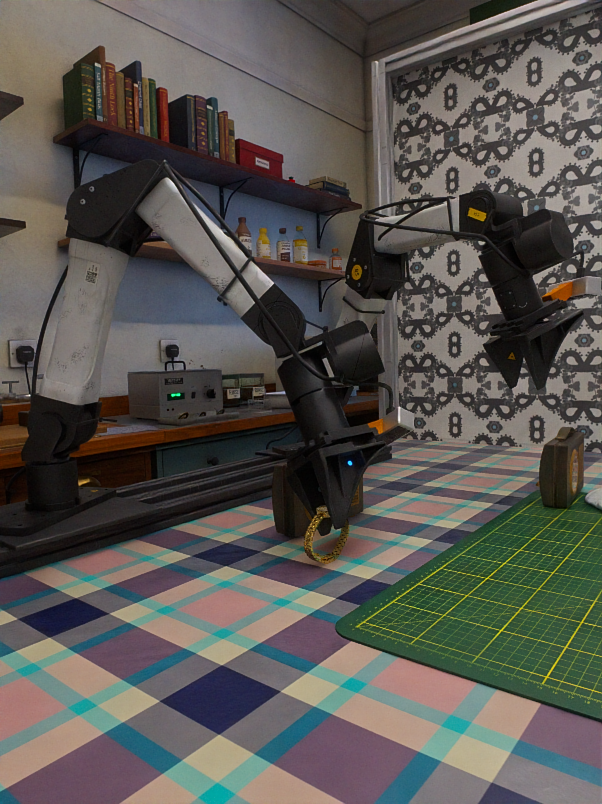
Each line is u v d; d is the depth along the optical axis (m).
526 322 0.797
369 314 1.048
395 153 1.493
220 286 0.677
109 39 2.006
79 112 1.769
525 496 0.895
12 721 0.362
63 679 0.411
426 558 0.640
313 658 0.434
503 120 1.313
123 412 2.090
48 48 1.837
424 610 0.504
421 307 1.485
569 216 1.244
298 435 2.095
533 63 1.260
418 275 1.483
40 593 0.569
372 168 3.259
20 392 1.815
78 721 0.361
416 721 0.353
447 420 1.466
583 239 1.230
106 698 0.387
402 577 0.587
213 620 0.503
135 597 0.556
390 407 0.737
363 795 0.293
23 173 1.795
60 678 0.413
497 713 0.358
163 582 0.592
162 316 2.230
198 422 1.731
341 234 3.115
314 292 2.950
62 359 0.699
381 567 0.617
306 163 2.869
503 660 0.416
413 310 1.500
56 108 1.869
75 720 0.363
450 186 1.408
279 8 2.680
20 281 1.803
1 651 0.453
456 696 0.378
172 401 1.847
